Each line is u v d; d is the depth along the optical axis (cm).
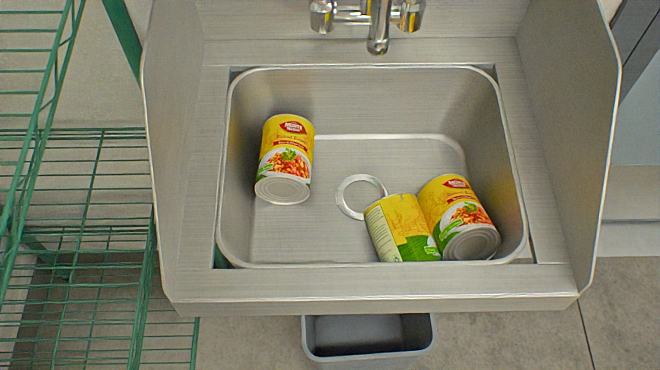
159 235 55.5
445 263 62.3
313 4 66.3
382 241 72.1
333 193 82.0
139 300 80.5
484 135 77.9
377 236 72.9
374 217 73.6
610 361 141.9
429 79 78.2
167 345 142.9
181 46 65.1
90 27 79.8
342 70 76.5
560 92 64.5
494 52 77.6
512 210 68.0
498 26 77.1
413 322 131.9
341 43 78.2
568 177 62.7
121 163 109.9
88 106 94.8
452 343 143.7
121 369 139.9
